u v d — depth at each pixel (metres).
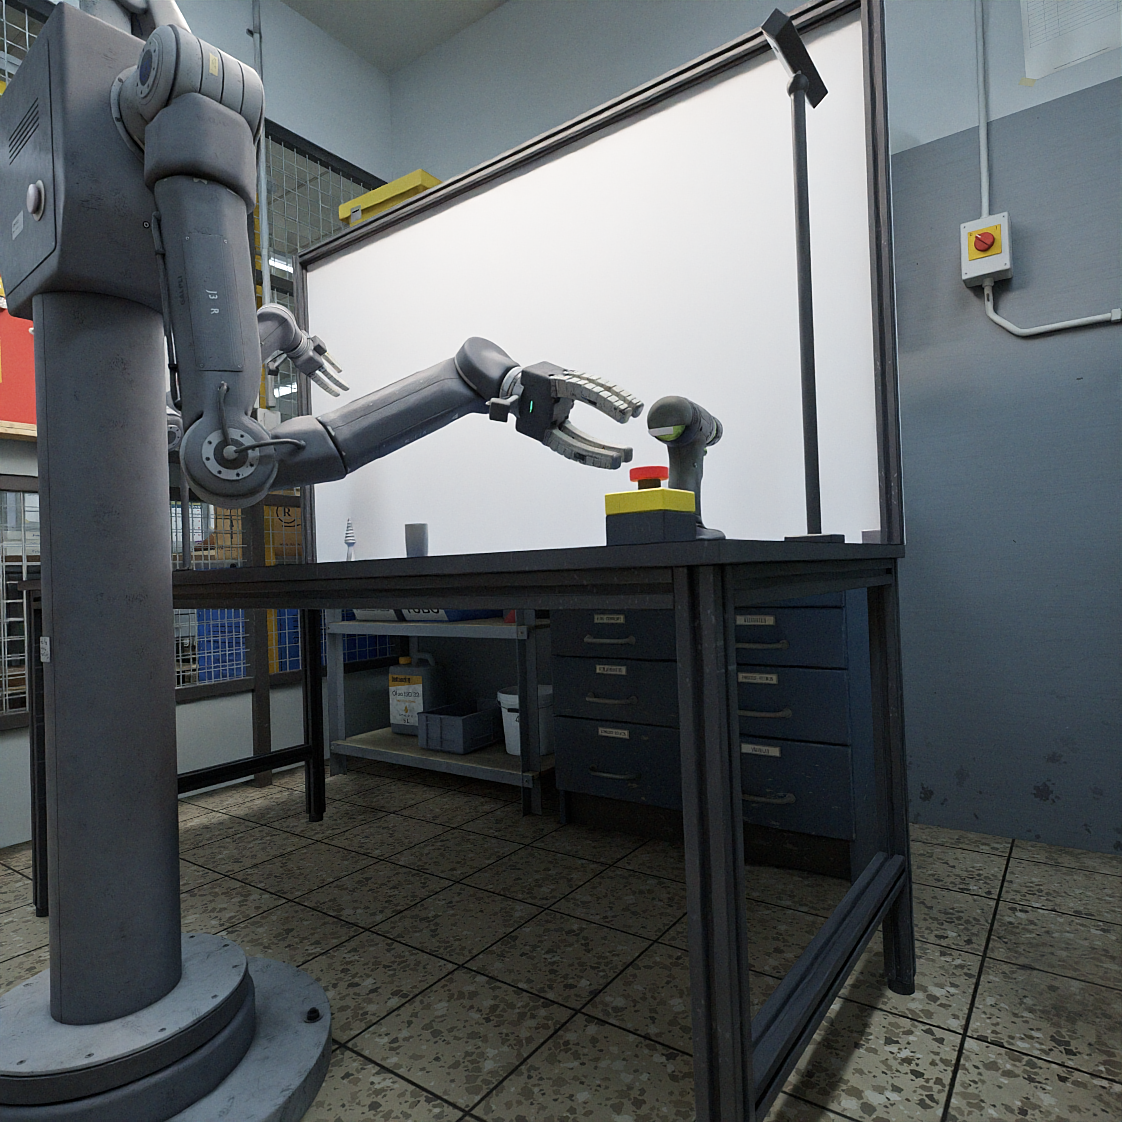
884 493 1.180
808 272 0.942
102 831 0.931
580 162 1.561
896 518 1.170
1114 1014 1.094
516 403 0.947
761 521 1.333
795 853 1.639
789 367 1.299
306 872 1.722
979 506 1.808
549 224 1.612
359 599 0.912
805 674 1.576
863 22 1.193
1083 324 1.674
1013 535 1.768
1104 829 1.674
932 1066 0.994
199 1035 0.927
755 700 1.642
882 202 1.178
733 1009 0.626
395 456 1.922
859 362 1.229
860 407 1.229
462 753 2.297
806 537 0.922
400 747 2.427
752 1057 0.654
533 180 1.637
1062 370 1.709
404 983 1.238
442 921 1.453
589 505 1.558
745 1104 0.644
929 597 1.875
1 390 1.883
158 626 0.989
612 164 1.514
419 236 1.857
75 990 0.924
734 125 1.356
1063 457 1.709
